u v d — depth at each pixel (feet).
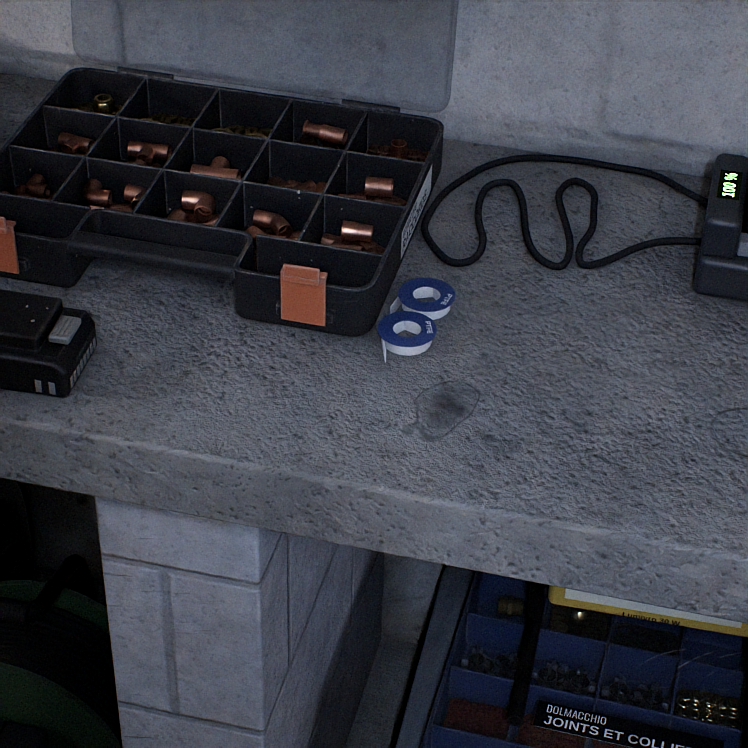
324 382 4.558
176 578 4.815
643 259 5.072
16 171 5.236
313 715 5.948
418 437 4.383
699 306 4.884
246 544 4.654
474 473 4.276
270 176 5.329
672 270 5.029
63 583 5.873
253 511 4.378
